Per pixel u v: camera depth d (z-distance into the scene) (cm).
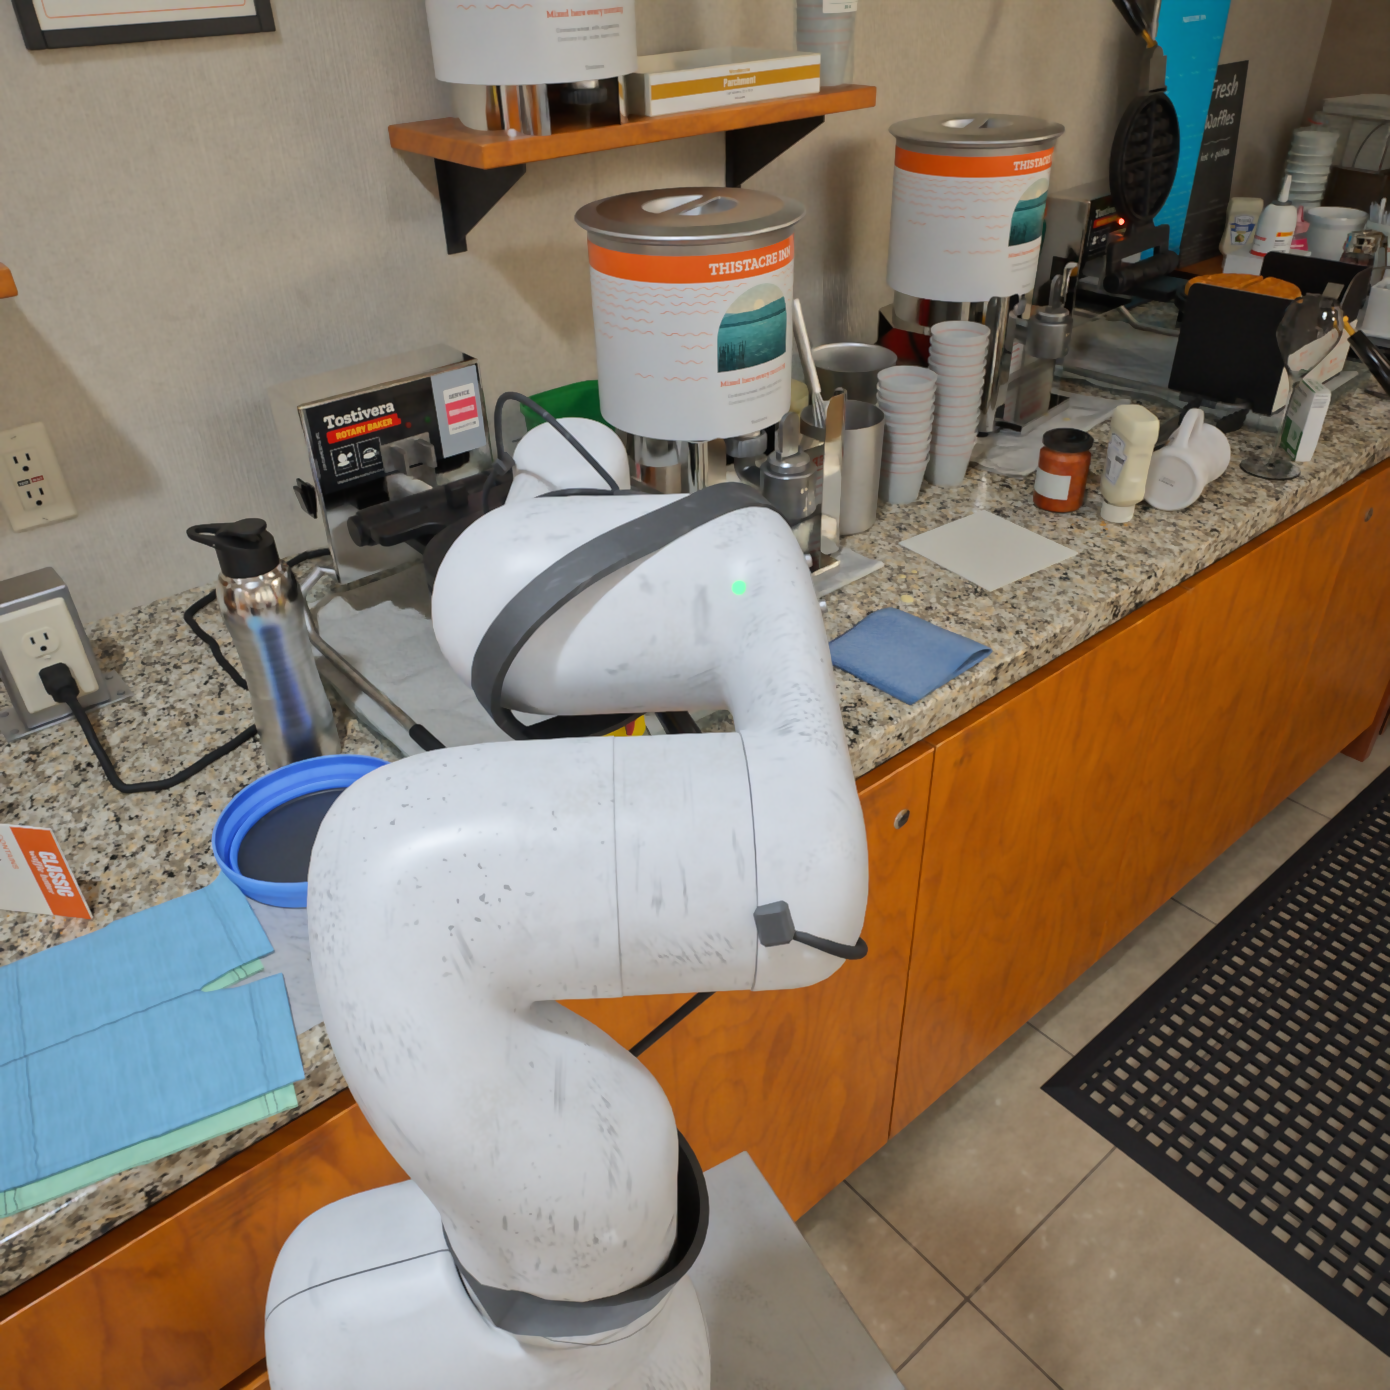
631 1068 38.3
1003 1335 152.9
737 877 33.2
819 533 145.8
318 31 125.2
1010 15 193.0
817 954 34.1
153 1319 84.0
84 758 113.9
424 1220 42.1
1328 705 217.9
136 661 128.9
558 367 164.4
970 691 122.5
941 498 159.0
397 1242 41.4
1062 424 178.8
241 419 138.0
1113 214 194.7
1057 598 135.2
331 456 121.3
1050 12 199.1
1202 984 200.5
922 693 118.3
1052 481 151.9
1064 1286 158.1
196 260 127.1
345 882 32.5
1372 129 243.4
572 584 38.8
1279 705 197.8
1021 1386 147.5
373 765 107.7
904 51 181.2
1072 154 220.0
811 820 33.6
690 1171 44.3
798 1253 83.9
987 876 148.0
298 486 125.7
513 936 33.0
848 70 175.5
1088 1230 164.7
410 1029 31.6
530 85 121.3
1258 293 172.3
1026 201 163.8
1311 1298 155.8
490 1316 37.8
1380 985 200.3
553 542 40.1
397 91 133.3
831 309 195.5
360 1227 42.0
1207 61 222.0
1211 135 245.1
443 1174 32.6
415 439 126.5
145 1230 80.2
